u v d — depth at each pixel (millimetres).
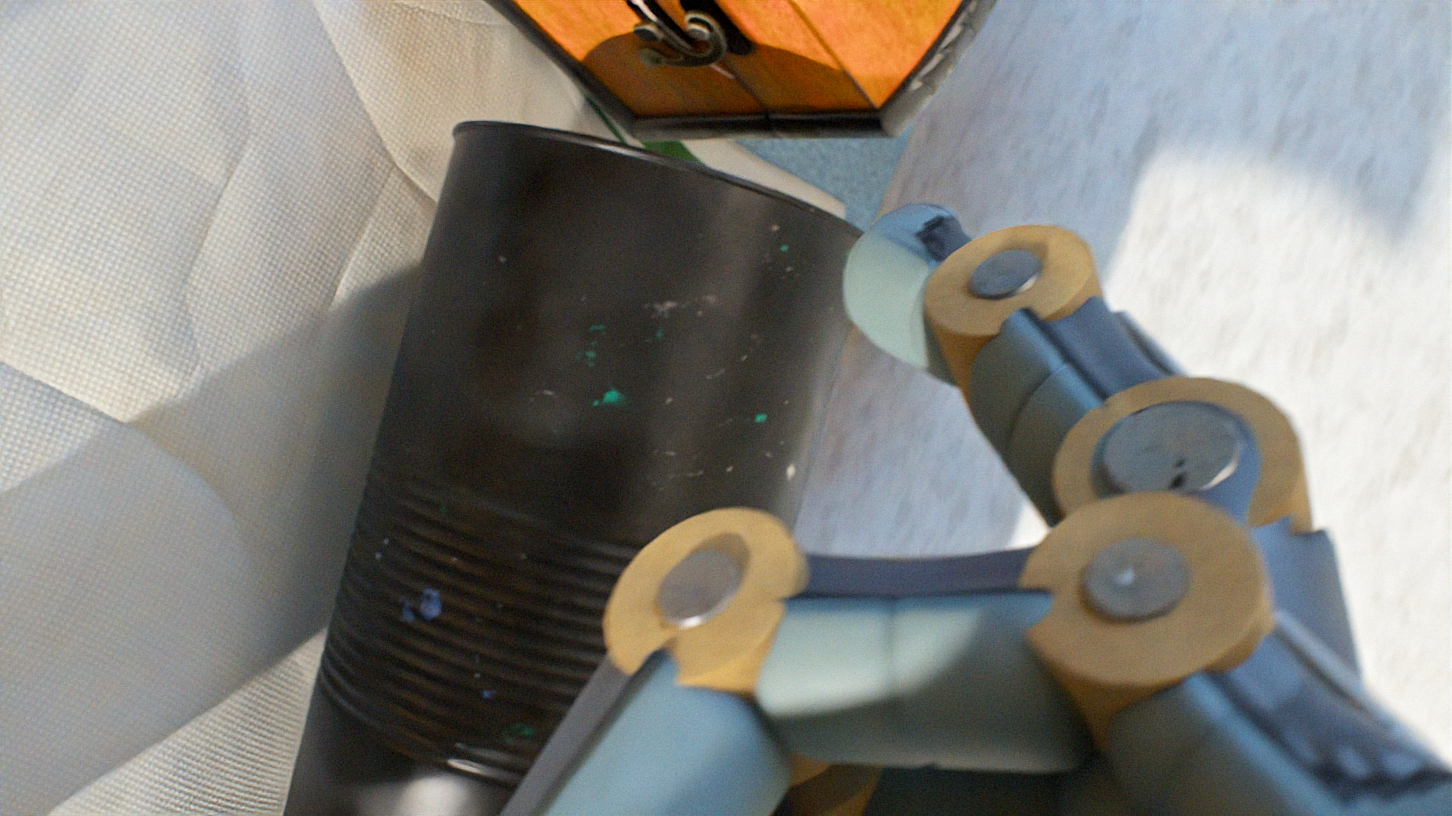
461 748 220
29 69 208
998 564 70
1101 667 60
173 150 232
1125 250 401
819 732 72
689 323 217
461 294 226
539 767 75
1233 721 55
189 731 262
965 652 65
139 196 229
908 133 427
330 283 265
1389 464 326
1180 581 61
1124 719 60
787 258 224
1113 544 64
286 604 274
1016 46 464
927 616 67
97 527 237
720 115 286
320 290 264
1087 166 423
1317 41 386
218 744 268
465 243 228
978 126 460
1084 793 66
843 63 243
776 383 229
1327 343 349
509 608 218
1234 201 384
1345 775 51
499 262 221
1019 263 100
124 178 226
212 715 265
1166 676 58
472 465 220
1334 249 358
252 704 273
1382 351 338
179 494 249
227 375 250
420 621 224
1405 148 356
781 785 75
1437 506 314
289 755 283
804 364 234
